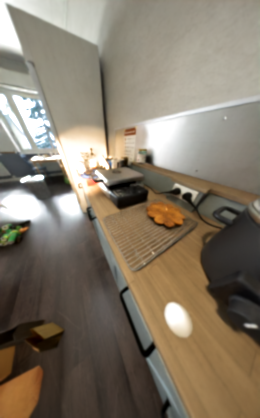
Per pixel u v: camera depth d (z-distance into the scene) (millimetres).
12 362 560
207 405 111
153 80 520
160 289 203
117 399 485
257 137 291
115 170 579
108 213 418
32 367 550
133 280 216
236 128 322
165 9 388
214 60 320
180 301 188
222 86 322
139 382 523
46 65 723
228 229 189
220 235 205
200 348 143
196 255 268
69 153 1126
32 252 1136
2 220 1576
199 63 352
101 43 805
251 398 114
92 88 914
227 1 268
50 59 717
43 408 463
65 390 500
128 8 518
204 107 373
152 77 520
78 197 1519
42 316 719
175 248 285
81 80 851
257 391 117
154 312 175
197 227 359
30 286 868
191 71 378
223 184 395
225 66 305
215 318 169
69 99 882
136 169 756
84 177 796
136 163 748
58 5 1166
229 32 280
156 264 246
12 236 1193
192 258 260
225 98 325
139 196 449
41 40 658
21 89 2267
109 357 585
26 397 481
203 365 132
